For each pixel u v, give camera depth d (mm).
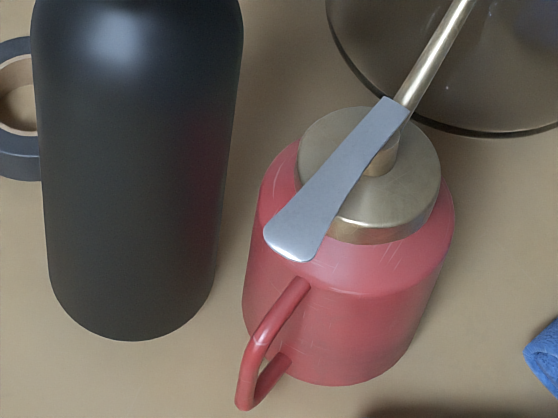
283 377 542
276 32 630
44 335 541
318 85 617
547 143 613
